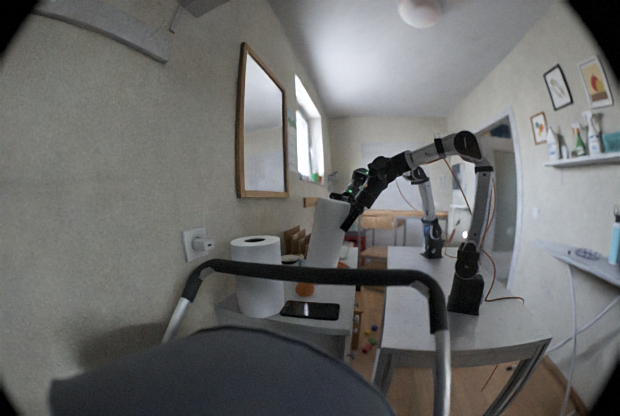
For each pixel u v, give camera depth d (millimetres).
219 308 518
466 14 536
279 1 747
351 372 170
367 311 1826
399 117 2647
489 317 303
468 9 483
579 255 315
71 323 151
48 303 117
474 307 343
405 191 2765
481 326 286
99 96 192
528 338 182
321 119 2333
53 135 125
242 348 166
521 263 1030
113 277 258
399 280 296
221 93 554
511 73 758
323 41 1186
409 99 2076
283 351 177
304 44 1225
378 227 2114
